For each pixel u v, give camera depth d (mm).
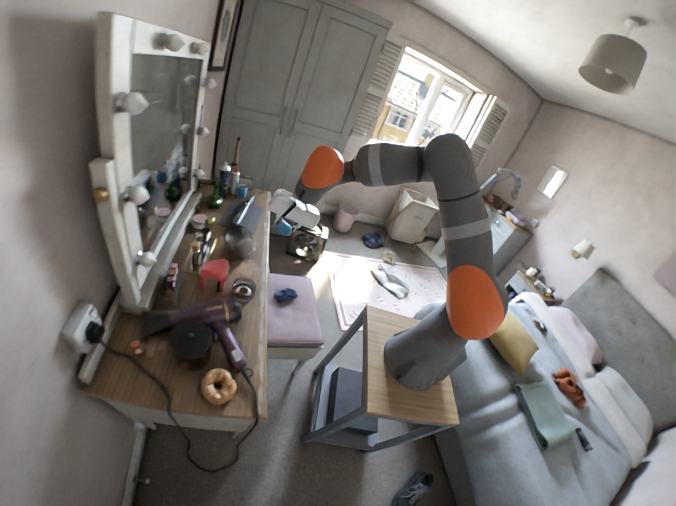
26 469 203
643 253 1093
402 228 2641
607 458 549
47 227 308
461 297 519
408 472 943
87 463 384
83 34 264
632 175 1207
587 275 1563
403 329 902
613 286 1273
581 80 1204
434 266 2736
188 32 671
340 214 2617
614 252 1341
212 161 1826
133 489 606
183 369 524
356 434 973
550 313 1468
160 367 507
